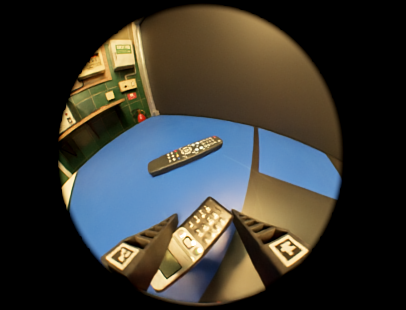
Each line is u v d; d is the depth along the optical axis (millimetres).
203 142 220
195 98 397
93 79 318
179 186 157
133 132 412
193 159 194
